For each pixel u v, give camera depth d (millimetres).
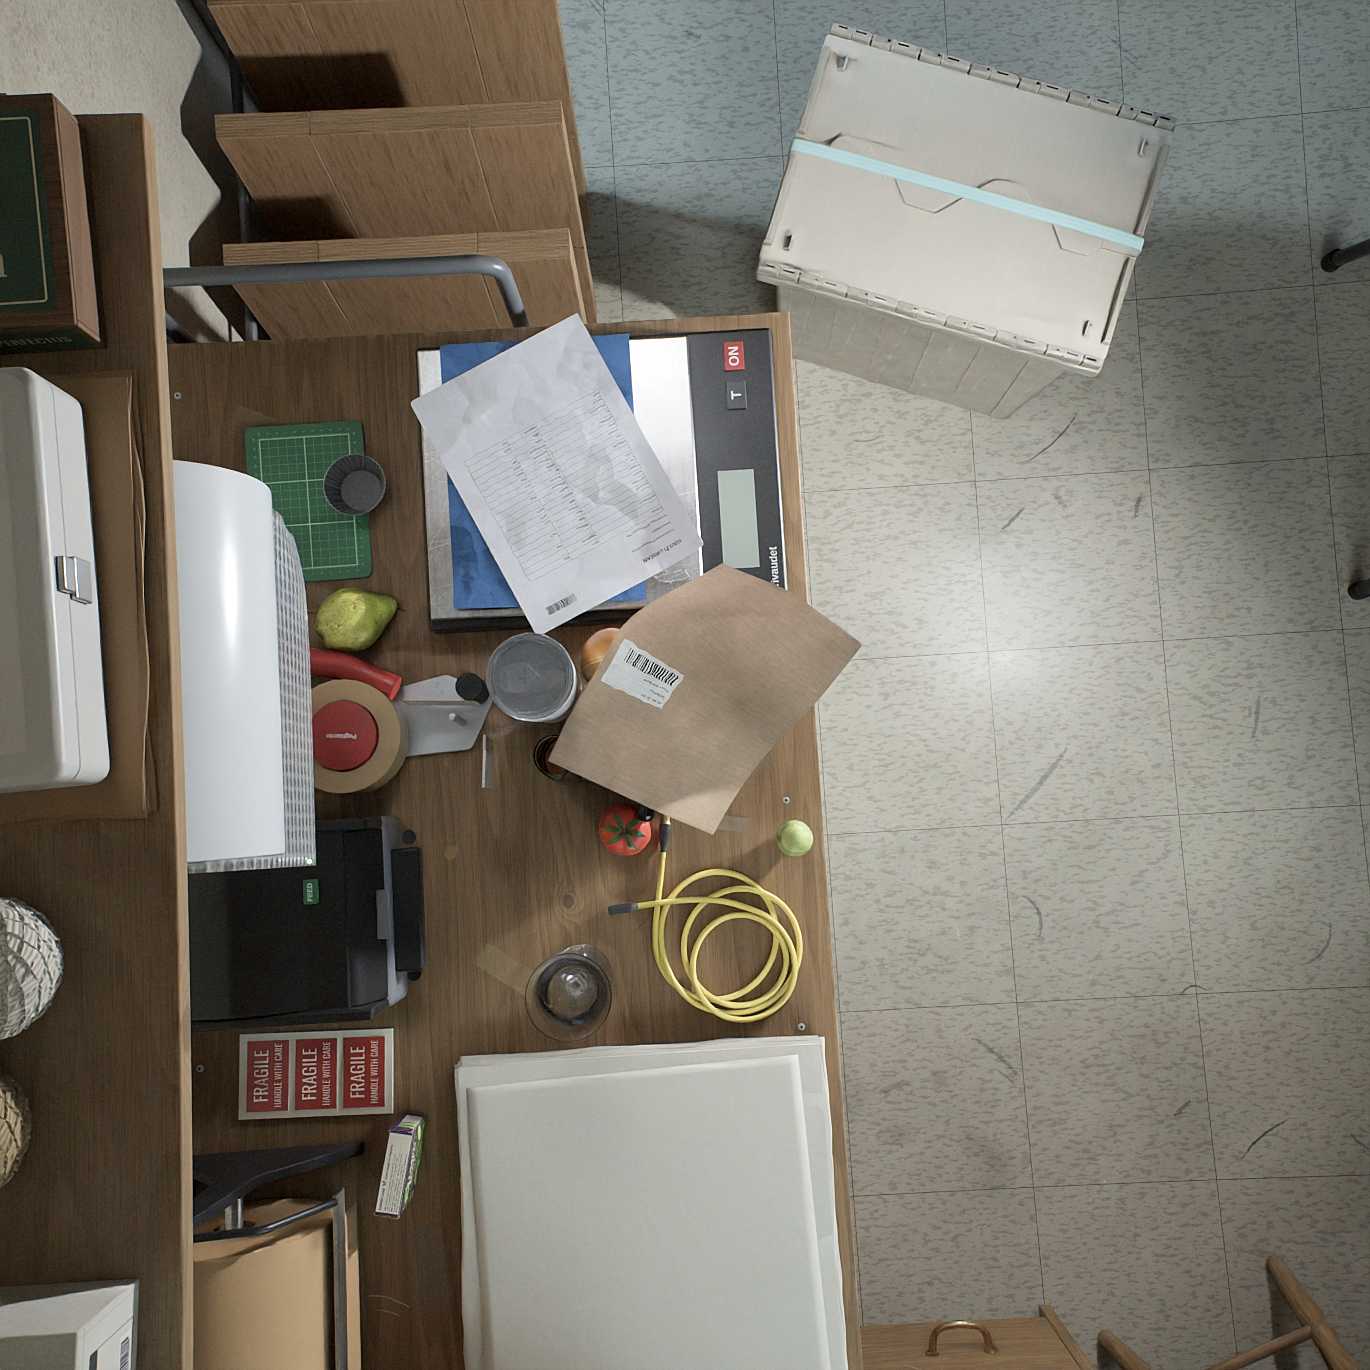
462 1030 1582
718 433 1591
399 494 1629
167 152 1851
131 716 960
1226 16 2604
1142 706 2509
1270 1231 2440
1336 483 2538
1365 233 2573
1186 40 2601
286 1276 1374
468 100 2131
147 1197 944
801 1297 1527
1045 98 2142
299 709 1550
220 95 2095
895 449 2546
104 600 966
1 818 955
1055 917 2481
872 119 2140
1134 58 2599
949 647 2518
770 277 2128
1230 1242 2439
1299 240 2572
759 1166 1538
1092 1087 2458
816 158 2136
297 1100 1574
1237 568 2527
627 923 1590
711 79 2598
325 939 1433
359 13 1933
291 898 1434
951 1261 2437
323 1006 1428
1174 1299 2432
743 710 1484
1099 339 2114
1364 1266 2436
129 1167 945
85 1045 951
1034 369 2218
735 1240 1532
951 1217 2442
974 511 2537
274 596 1172
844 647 1433
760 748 1520
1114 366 2556
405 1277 1562
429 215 2108
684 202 2581
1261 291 2565
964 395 2463
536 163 1987
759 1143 1540
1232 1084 2459
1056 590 2525
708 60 2601
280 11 1924
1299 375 2554
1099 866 2487
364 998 1446
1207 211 2577
